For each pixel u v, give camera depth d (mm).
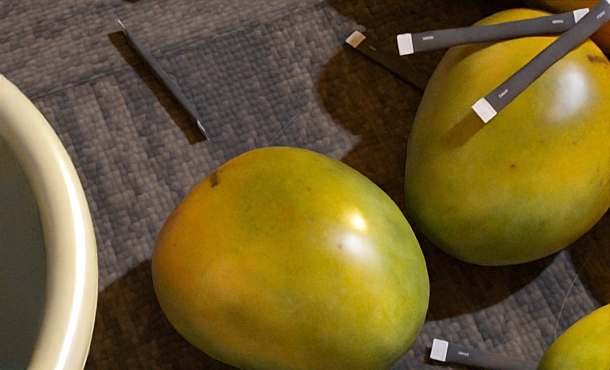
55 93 946
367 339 750
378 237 759
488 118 789
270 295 746
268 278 746
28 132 596
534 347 838
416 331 772
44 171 586
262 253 748
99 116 935
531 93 797
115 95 944
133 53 963
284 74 951
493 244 807
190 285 763
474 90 806
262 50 963
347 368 759
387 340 754
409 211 830
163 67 956
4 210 664
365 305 746
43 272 650
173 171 910
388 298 751
